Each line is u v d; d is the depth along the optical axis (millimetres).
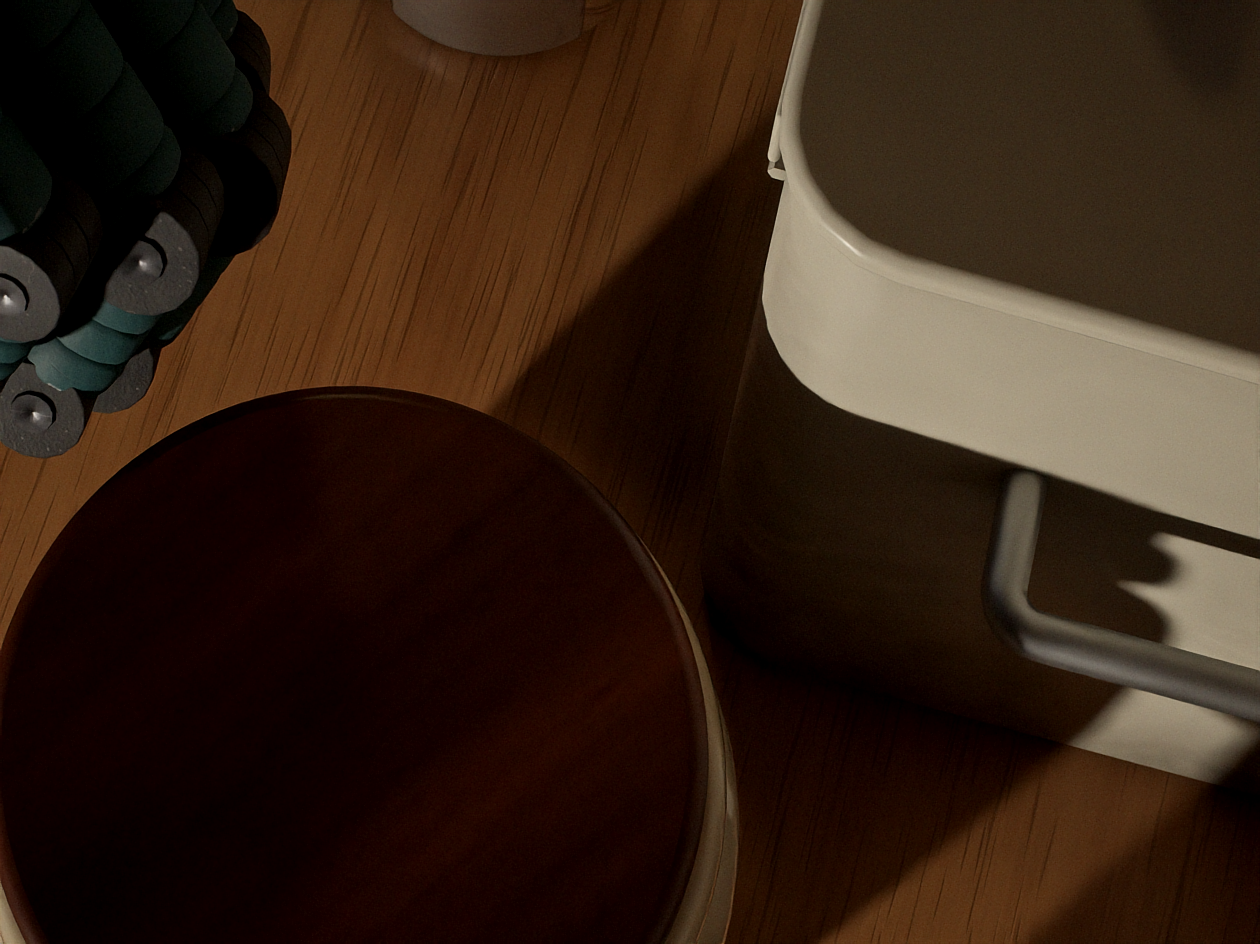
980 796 487
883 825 484
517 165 527
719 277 521
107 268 310
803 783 486
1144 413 356
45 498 497
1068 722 475
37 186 291
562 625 365
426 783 356
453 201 524
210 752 355
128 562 364
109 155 302
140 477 369
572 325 516
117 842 350
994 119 341
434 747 358
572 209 525
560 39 528
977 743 491
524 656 363
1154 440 363
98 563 364
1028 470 382
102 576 363
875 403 376
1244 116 344
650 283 520
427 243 520
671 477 506
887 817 485
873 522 415
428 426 374
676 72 537
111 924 346
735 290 520
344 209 522
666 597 368
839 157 338
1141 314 333
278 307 514
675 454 508
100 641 360
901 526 413
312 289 515
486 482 371
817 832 483
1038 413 365
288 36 535
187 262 309
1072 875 483
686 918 363
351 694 360
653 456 507
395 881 351
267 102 335
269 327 512
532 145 529
